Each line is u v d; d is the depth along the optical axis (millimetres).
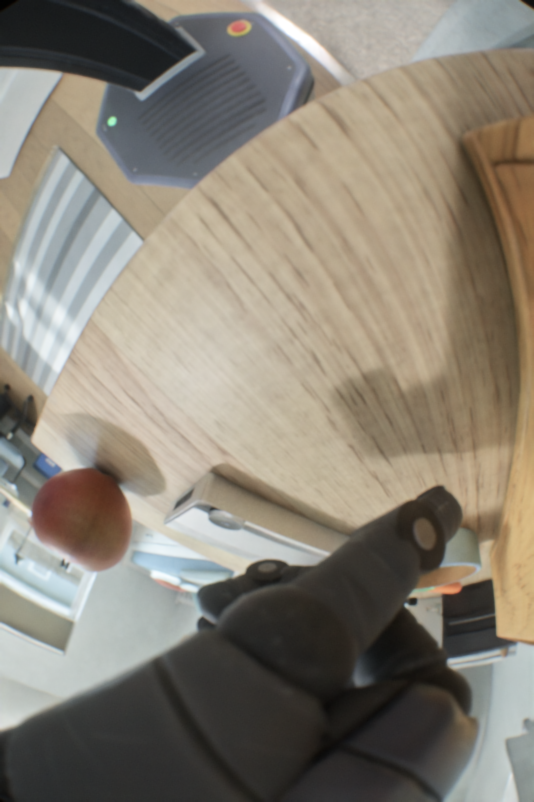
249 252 52
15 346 1256
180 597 2980
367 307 56
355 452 91
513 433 70
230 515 114
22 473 1859
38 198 611
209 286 59
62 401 107
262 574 69
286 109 302
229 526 121
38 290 939
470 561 107
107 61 118
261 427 91
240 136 354
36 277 888
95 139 477
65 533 101
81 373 90
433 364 62
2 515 1710
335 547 135
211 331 68
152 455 120
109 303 66
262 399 82
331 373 70
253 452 102
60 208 657
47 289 932
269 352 70
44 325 1093
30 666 1078
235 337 68
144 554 2591
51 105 315
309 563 150
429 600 318
